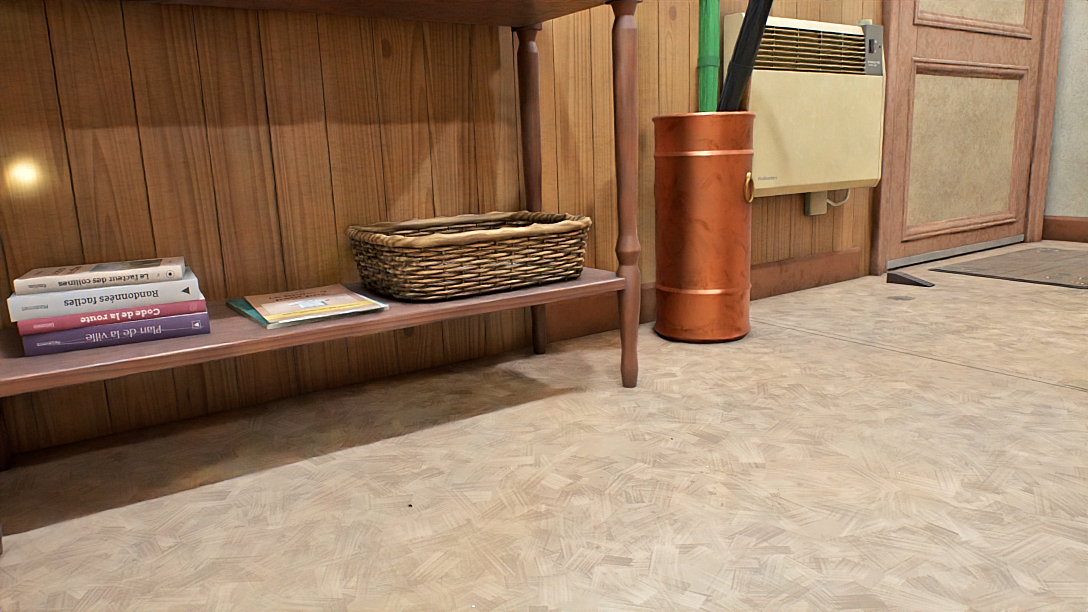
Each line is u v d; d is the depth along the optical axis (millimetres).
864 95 1933
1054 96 2705
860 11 2028
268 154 1210
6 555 789
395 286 1167
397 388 1318
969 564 708
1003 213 2690
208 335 926
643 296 1721
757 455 978
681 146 1469
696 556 742
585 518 828
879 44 1944
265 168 1211
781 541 764
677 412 1148
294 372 1289
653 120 1527
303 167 1245
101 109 1069
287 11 1193
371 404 1237
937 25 2248
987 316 1680
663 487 896
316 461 1011
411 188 1360
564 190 1555
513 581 711
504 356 1499
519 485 916
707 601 668
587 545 771
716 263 1497
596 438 1056
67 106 1045
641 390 1258
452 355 1462
